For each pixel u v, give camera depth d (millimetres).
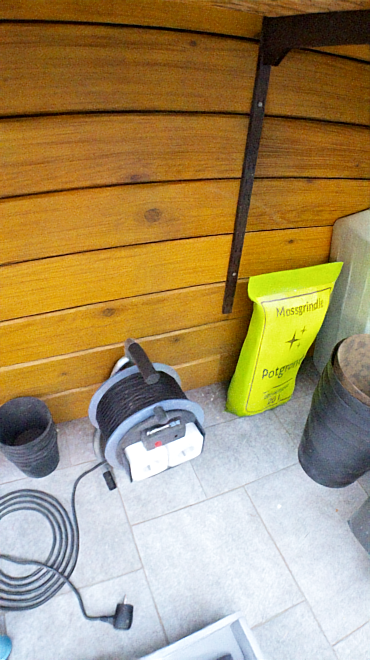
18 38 413
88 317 772
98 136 543
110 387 767
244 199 719
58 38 431
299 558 729
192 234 741
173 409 719
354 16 368
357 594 669
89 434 950
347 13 375
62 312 740
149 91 526
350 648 590
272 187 737
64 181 569
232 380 1008
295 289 815
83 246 662
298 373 1190
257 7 435
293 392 1122
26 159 521
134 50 478
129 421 680
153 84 521
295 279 804
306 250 900
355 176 802
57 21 424
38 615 604
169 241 738
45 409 798
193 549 736
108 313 787
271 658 577
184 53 505
